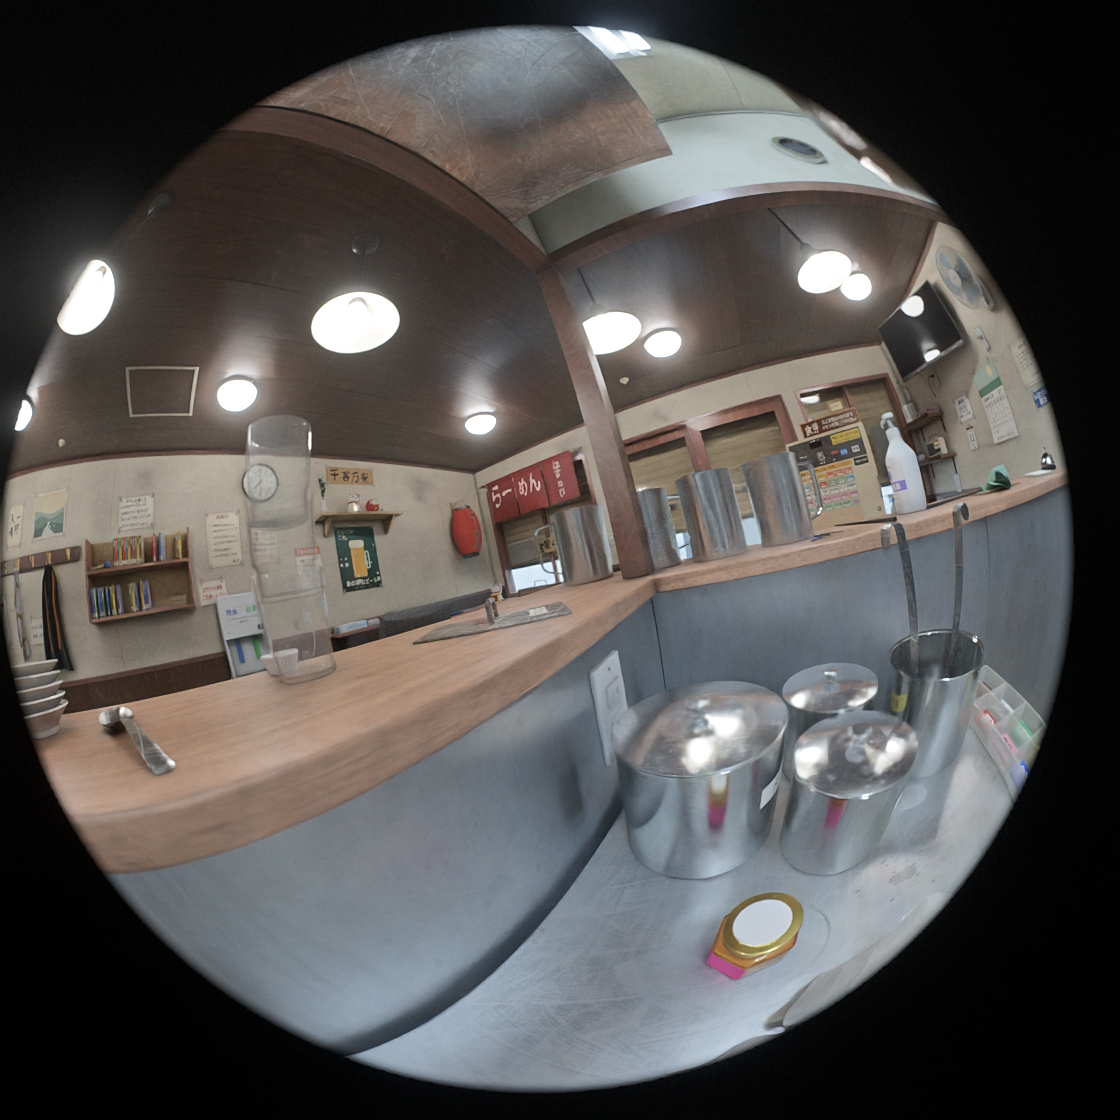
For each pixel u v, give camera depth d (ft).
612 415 1.902
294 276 2.281
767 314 4.502
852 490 4.665
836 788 0.409
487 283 3.647
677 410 8.235
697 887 0.542
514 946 0.477
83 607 1.743
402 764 0.419
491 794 0.618
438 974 0.287
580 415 9.237
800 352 5.836
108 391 1.354
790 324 4.701
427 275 3.201
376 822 0.398
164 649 3.466
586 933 0.478
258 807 0.225
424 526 10.073
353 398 5.591
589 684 1.060
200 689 0.660
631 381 7.504
